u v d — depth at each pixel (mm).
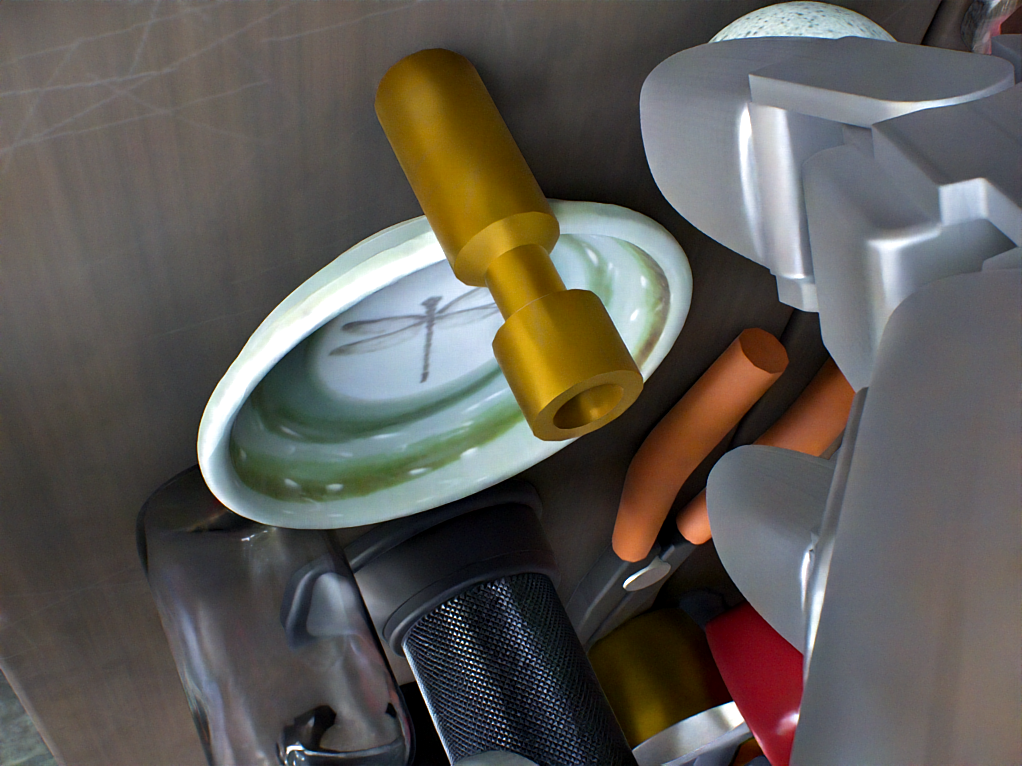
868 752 66
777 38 162
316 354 261
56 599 319
